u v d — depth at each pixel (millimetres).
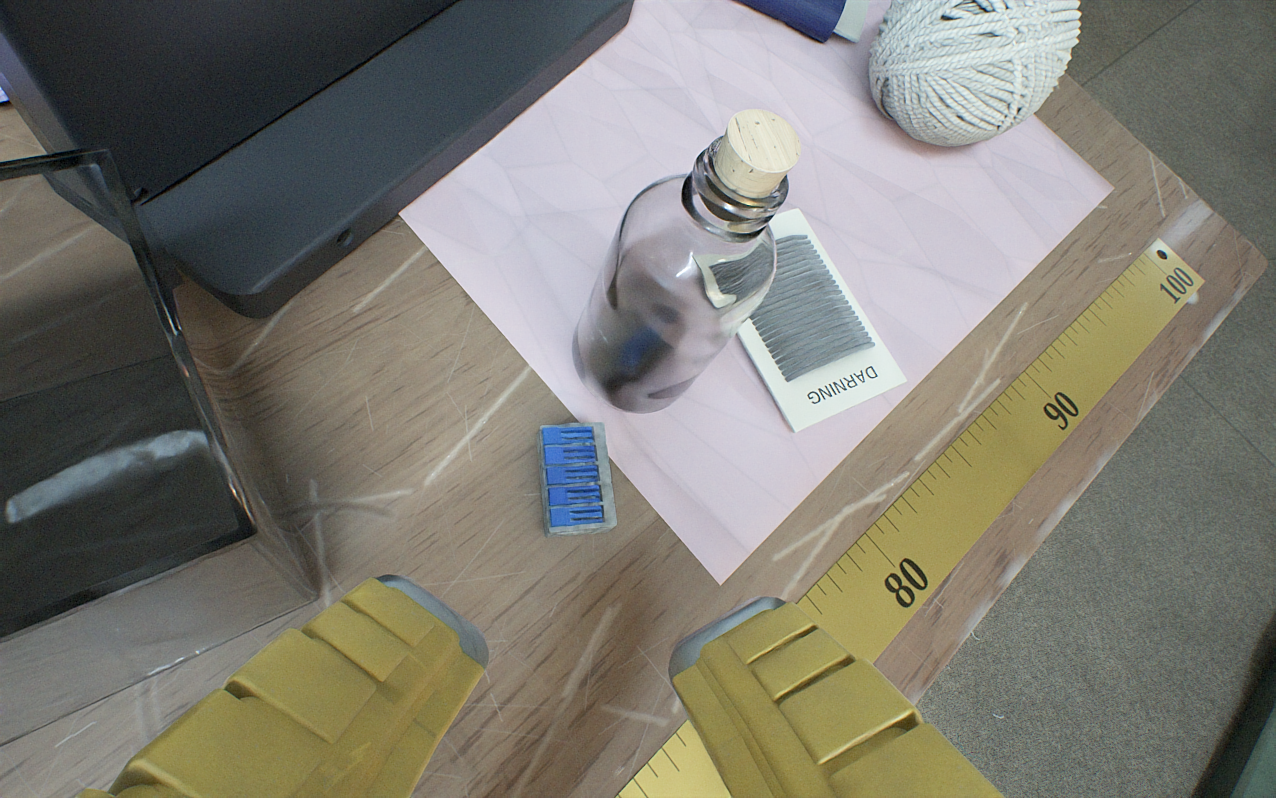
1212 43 2252
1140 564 1401
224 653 168
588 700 184
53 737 155
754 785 82
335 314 207
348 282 212
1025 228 299
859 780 75
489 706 178
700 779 183
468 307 219
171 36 164
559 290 230
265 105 201
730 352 237
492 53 240
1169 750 1259
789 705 89
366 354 205
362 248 218
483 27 243
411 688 91
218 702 72
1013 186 308
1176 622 1368
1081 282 295
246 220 195
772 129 137
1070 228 306
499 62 239
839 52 314
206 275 186
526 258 231
